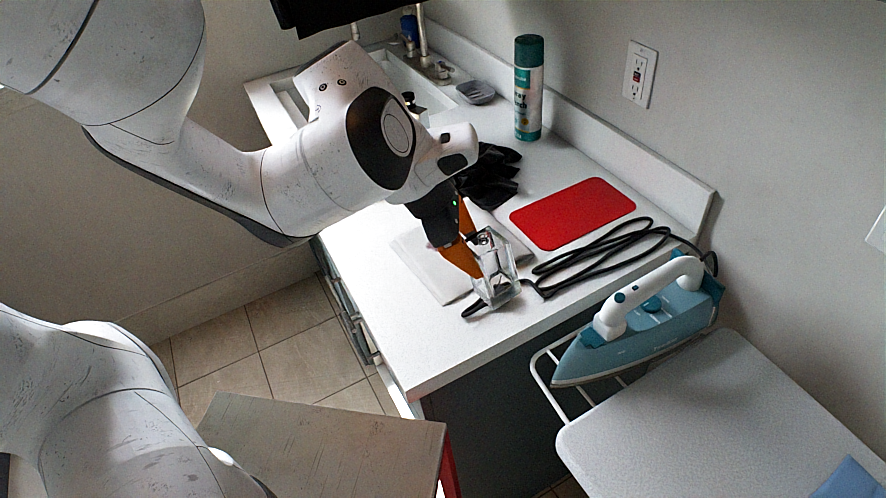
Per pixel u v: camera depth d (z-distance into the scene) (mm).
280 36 1539
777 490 581
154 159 328
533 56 1019
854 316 689
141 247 1709
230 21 1435
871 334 672
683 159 885
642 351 725
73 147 1400
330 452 679
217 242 1861
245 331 1977
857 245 646
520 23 1158
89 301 1715
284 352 1891
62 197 1464
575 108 1080
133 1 224
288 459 674
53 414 306
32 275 1545
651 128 925
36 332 270
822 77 602
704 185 854
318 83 449
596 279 848
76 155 1418
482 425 953
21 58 203
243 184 430
